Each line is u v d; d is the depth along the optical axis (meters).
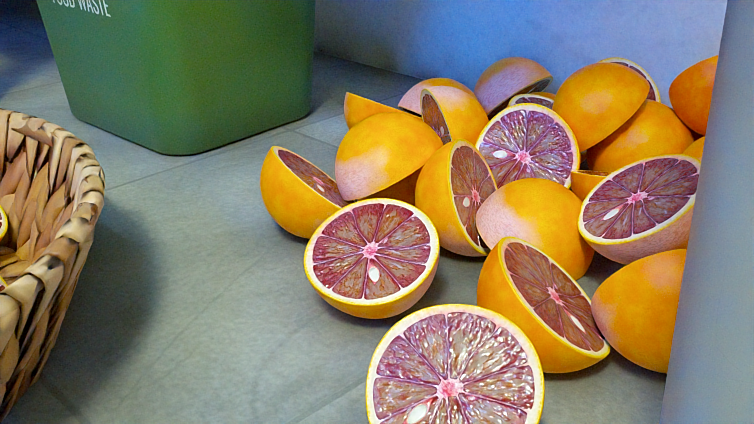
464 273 0.478
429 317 0.338
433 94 0.563
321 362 0.402
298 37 0.693
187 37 0.610
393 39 0.851
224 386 0.387
